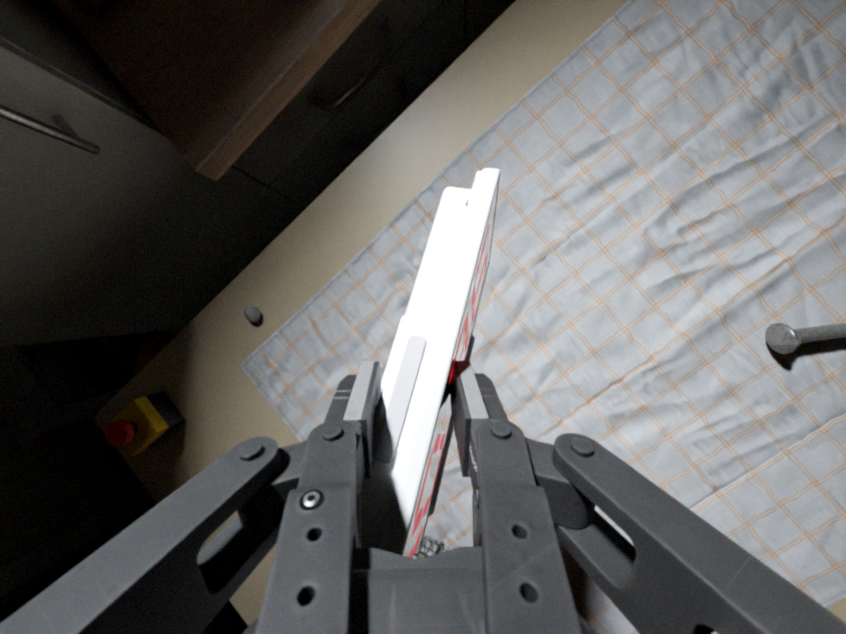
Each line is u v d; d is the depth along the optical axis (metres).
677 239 0.446
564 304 0.473
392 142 0.499
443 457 0.185
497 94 0.473
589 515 0.079
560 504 0.079
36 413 1.022
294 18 0.416
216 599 0.068
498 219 0.481
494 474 0.072
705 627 0.059
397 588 0.053
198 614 0.065
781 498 0.444
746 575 0.053
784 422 0.439
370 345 0.520
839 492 0.433
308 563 0.051
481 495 0.063
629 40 0.444
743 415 0.445
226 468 0.075
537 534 0.055
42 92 0.361
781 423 0.439
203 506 0.066
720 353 0.446
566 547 0.080
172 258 0.696
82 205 0.484
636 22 0.441
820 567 0.441
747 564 0.055
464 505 0.510
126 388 0.594
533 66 0.464
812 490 0.438
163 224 0.610
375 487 0.104
